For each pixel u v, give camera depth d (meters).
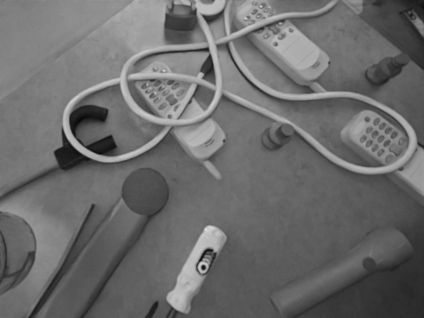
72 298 0.368
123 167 0.432
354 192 0.420
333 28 0.482
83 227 0.409
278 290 0.376
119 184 0.426
